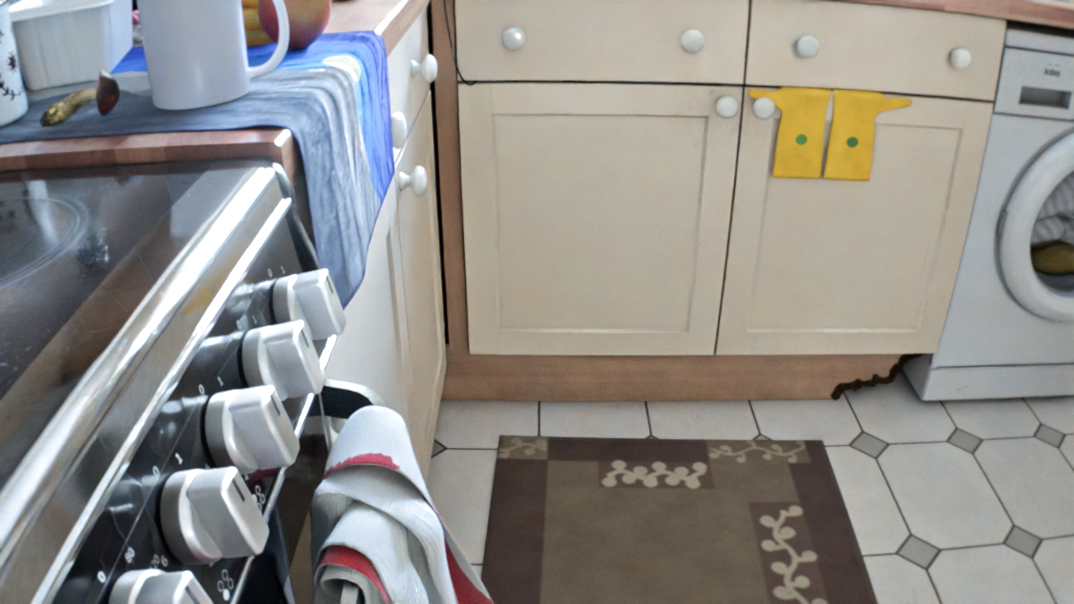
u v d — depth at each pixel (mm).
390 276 1058
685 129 1455
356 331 865
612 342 1673
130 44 805
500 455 1646
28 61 664
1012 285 1557
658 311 1641
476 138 1469
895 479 1553
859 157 1450
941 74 1373
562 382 1785
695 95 1418
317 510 476
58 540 255
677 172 1496
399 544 467
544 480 1580
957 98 1409
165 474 337
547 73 1407
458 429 1730
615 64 1396
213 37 573
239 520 330
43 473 260
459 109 1444
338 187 626
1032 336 1657
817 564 1364
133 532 304
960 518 1443
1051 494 1475
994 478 1533
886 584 1319
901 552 1381
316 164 577
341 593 451
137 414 320
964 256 1567
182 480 332
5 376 305
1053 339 1659
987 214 1519
